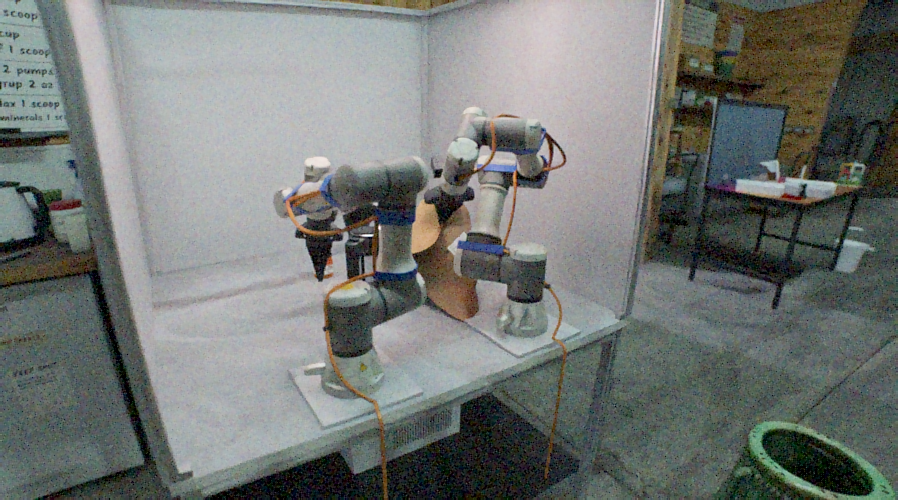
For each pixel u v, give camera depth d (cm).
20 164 159.5
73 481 148.8
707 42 526.2
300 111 160.4
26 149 158.9
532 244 109.6
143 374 58.0
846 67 756.3
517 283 106.7
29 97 154.6
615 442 182.3
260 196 161.8
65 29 43.4
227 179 153.7
